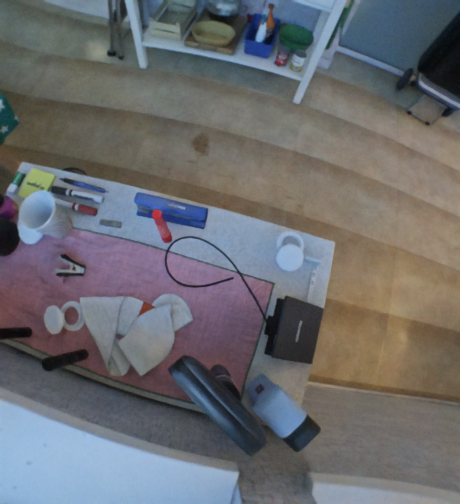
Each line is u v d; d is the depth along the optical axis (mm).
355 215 1499
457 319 1441
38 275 516
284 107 1612
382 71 1825
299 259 554
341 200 1509
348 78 1752
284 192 1479
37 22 1597
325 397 981
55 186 544
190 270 555
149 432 367
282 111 1603
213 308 544
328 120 1629
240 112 1567
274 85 1648
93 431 288
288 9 1401
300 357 483
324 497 290
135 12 1198
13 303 498
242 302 552
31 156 1376
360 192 1536
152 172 1426
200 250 567
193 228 575
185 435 394
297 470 347
